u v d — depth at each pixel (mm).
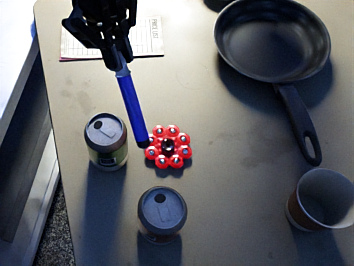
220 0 816
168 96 718
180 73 739
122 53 543
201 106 698
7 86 826
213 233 588
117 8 504
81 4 474
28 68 888
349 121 645
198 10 810
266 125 662
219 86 713
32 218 1223
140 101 721
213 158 647
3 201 1162
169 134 668
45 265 1285
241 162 637
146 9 832
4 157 1235
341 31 735
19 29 903
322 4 774
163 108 707
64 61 792
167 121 693
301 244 562
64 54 795
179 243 587
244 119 674
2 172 1210
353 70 691
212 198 614
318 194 575
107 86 748
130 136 688
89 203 638
